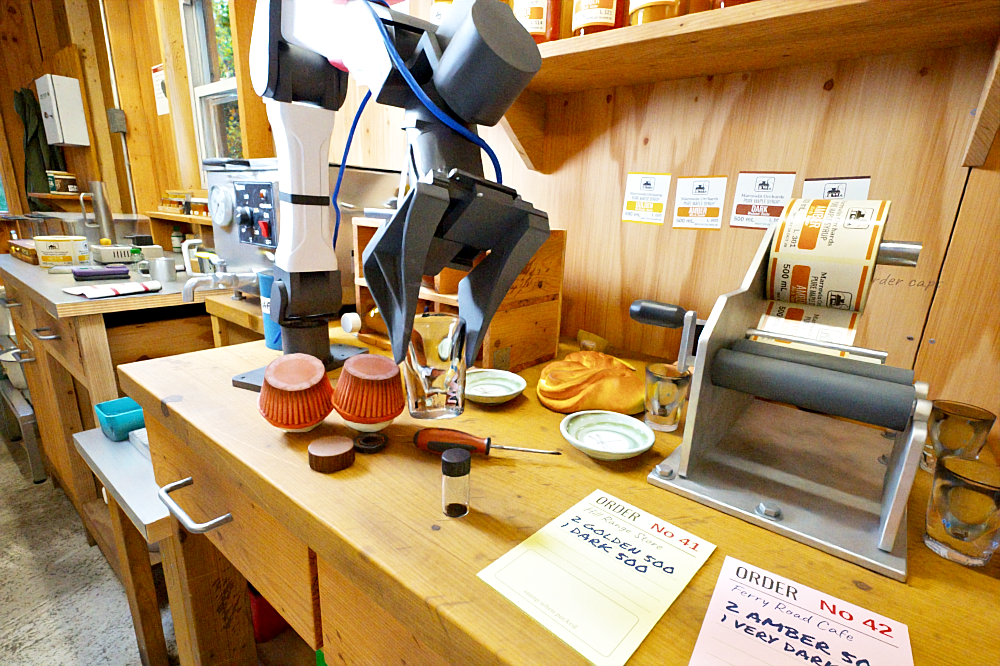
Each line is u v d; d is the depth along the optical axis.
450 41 0.335
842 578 0.338
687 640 0.282
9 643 1.245
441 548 0.348
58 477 1.768
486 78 0.316
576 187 0.890
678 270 0.803
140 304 1.131
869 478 0.457
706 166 0.746
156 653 1.146
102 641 1.263
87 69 2.637
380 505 0.394
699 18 0.545
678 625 0.292
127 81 2.306
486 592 0.310
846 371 0.407
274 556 0.477
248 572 0.533
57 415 1.486
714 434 0.492
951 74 0.564
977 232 0.575
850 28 0.520
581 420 0.533
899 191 0.611
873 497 0.425
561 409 0.585
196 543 0.776
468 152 0.351
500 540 0.359
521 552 0.345
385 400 0.486
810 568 0.346
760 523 0.388
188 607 0.802
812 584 0.331
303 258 0.611
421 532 0.364
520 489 0.426
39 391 1.623
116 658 1.219
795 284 0.498
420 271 0.318
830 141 0.645
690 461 0.438
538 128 0.892
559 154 0.899
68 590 1.417
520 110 0.843
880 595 0.324
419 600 0.307
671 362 0.819
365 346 0.823
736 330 0.474
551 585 0.316
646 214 0.818
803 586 0.326
